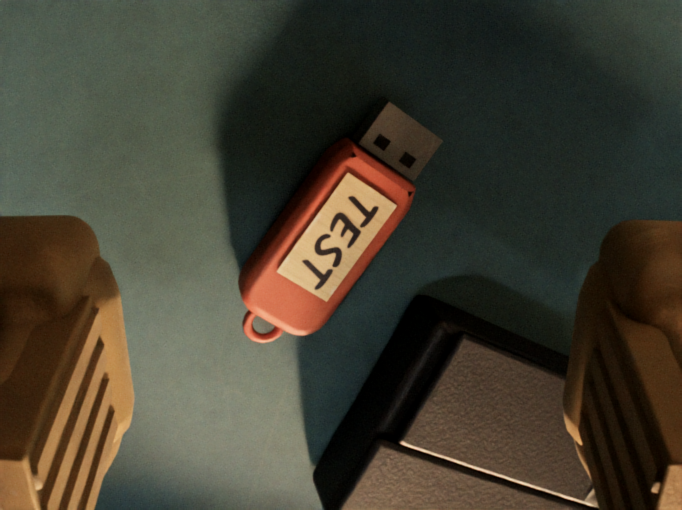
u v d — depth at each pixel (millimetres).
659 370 90
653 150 170
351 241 152
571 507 174
